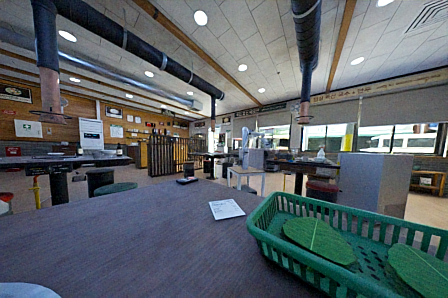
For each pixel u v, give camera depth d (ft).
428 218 4.758
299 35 4.563
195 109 14.662
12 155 10.834
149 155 10.376
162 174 10.840
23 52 7.292
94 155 4.085
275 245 0.451
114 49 6.890
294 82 9.770
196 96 12.991
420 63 7.284
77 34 6.003
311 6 3.587
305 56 5.496
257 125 16.044
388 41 5.894
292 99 12.956
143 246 0.607
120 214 0.883
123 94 12.988
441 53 6.496
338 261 0.455
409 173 4.315
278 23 5.216
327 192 4.275
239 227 0.773
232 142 18.722
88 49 6.940
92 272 0.474
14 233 0.661
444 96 7.415
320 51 6.029
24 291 0.398
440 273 0.408
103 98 14.270
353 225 0.815
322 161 4.452
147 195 1.237
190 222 0.813
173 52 7.010
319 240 0.561
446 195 7.342
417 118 8.069
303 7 3.598
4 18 5.296
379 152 9.409
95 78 9.980
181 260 0.537
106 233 0.688
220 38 6.017
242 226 0.784
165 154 11.054
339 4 4.463
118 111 16.580
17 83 10.845
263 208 0.722
